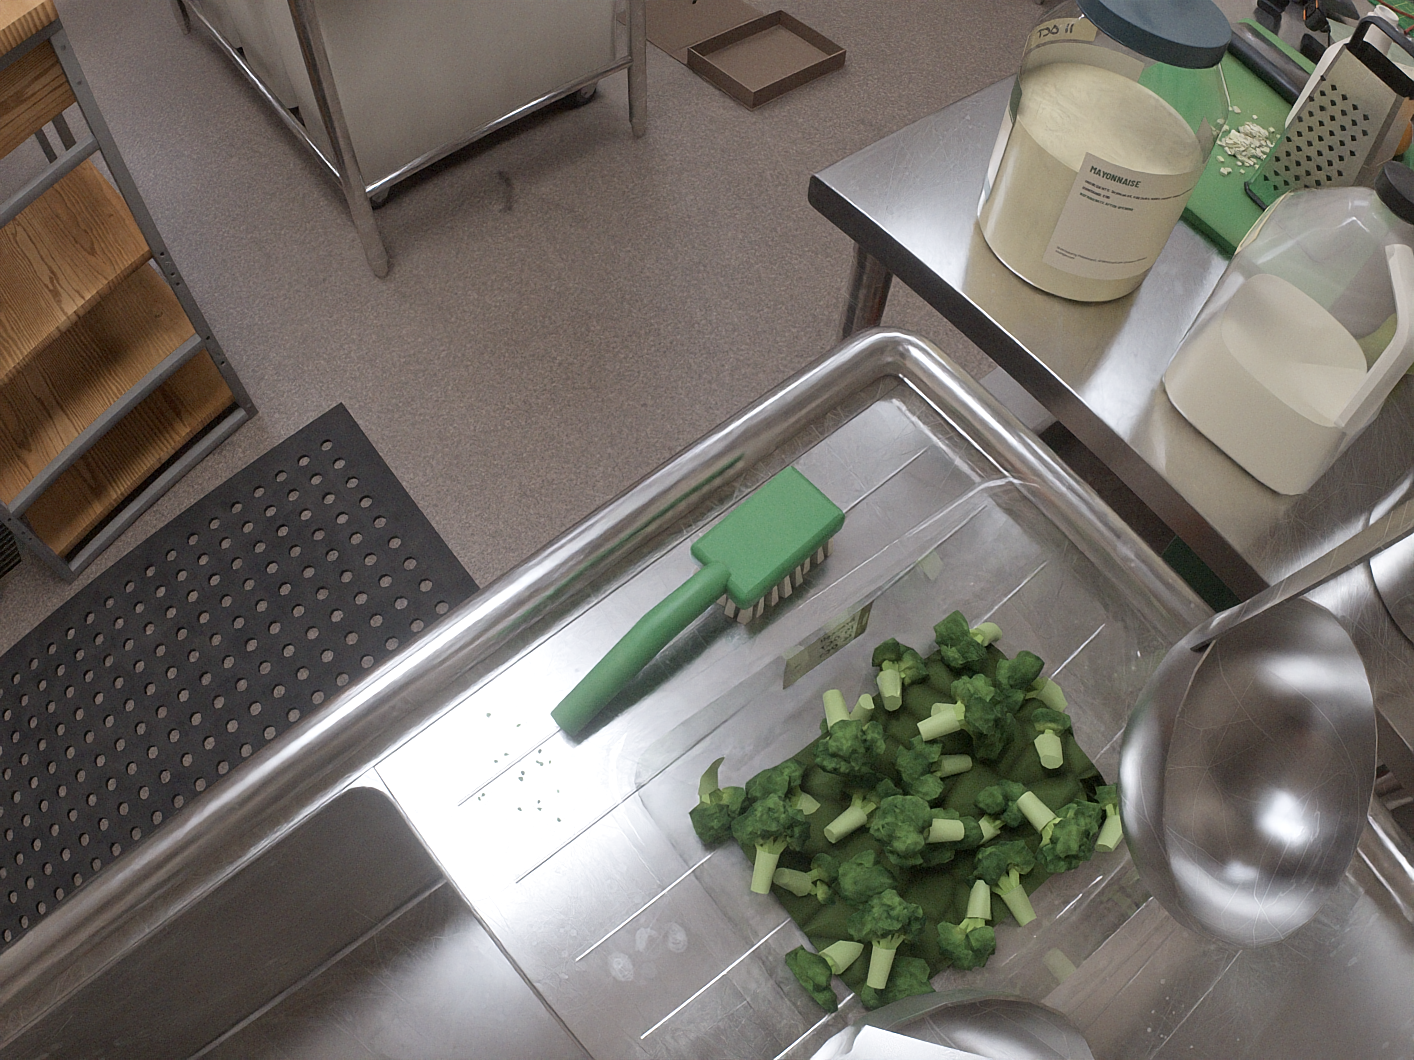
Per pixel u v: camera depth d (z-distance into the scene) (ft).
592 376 5.885
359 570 5.226
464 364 5.899
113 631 4.977
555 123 6.945
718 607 2.120
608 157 6.776
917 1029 0.699
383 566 5.242
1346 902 1.833
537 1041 2.640
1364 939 1.646
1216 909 0.840
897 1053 0.511
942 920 1.812
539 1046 2.634
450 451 5.616
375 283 6.185
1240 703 0.931
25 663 4.845
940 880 1.852
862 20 7.751
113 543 5.260
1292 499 2.176
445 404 5.762
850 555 2.189
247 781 1.786
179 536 5.270
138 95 7.275
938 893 1.838
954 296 2.431
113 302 5.055
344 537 5.309
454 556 5.308
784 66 7.333
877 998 1.698
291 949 2.398
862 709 1.927
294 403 5.739
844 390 2.293
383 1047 2.595
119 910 1.660
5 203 3.348
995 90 2.813
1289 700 0.913
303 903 2.202
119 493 5.179
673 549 2.180
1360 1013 1.408
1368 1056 1.259
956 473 2.296
